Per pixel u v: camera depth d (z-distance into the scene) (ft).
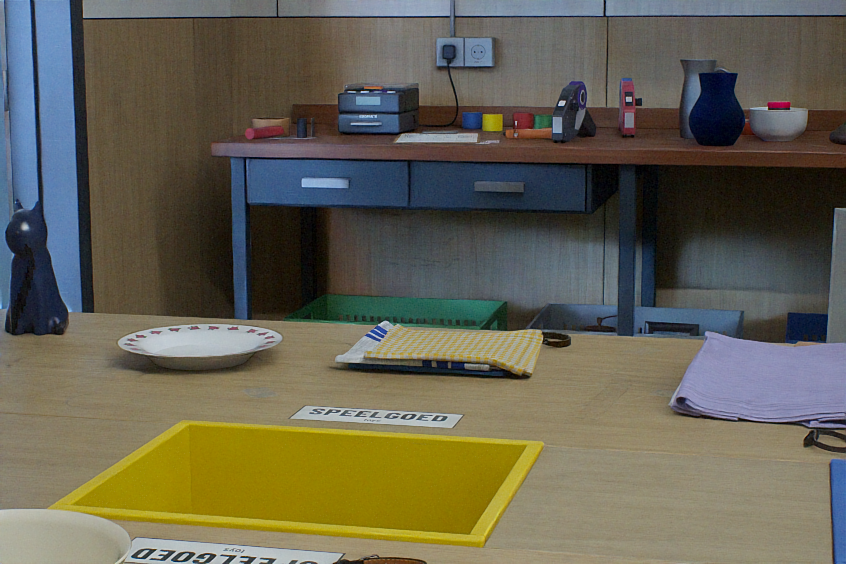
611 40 15.215
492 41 15.348
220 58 15.823
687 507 3.788
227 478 4.527
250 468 4.505
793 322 14.685
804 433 4.449
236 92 16.179
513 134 14.024
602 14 15.195
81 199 12.801
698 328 14.291
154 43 14.214
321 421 4.596
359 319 15.668
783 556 3.445
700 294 15.409
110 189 13.422
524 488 3.943
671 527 3.641
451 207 13.511
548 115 14.828
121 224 13.665
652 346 5.613
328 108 15.911
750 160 12.774
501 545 3.522
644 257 15.200
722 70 13.860
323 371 5.237
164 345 5.515
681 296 15.455
